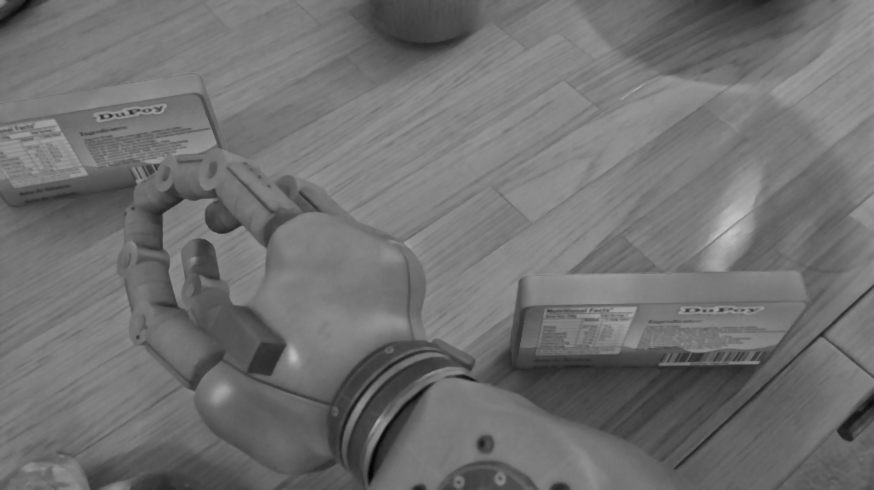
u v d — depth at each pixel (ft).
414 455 0.834
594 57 1.996
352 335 0.976
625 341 1.407
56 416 1.456
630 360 1.473
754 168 1.783
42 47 2.032
